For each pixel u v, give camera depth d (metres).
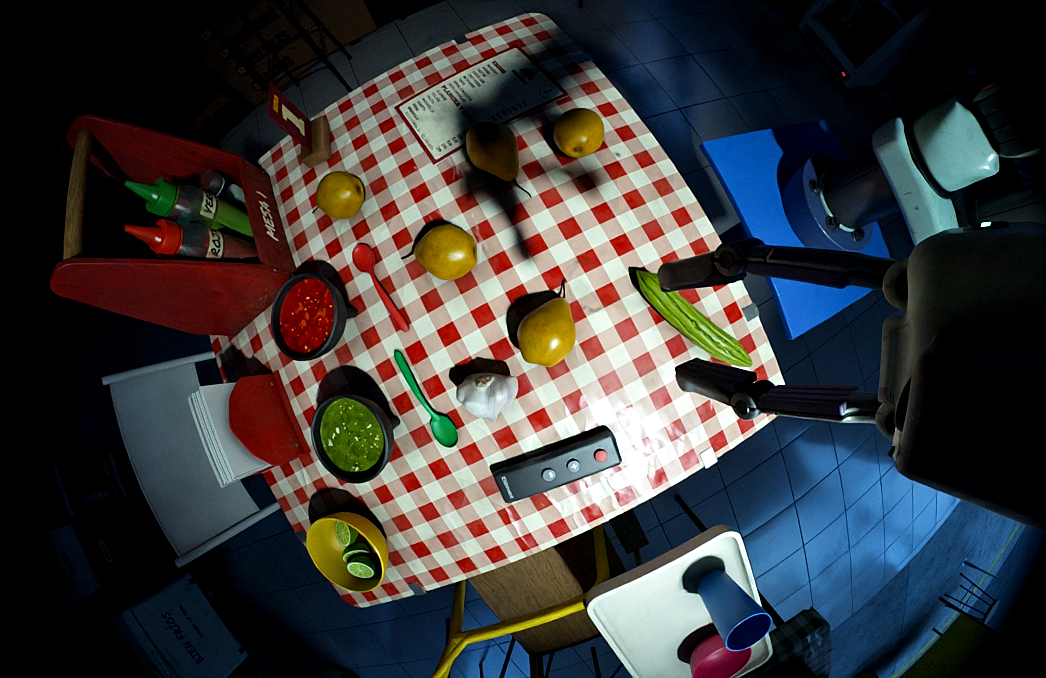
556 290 0.340
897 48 0.629
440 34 1.062
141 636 0.461
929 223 0.169
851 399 0.058
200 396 0.233
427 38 1.063
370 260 0.340
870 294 1.059
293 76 1.002
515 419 0.342
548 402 0.342
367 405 0.282
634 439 0.341
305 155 0.318
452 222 0.340
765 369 0.338
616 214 0.337
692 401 0.340
